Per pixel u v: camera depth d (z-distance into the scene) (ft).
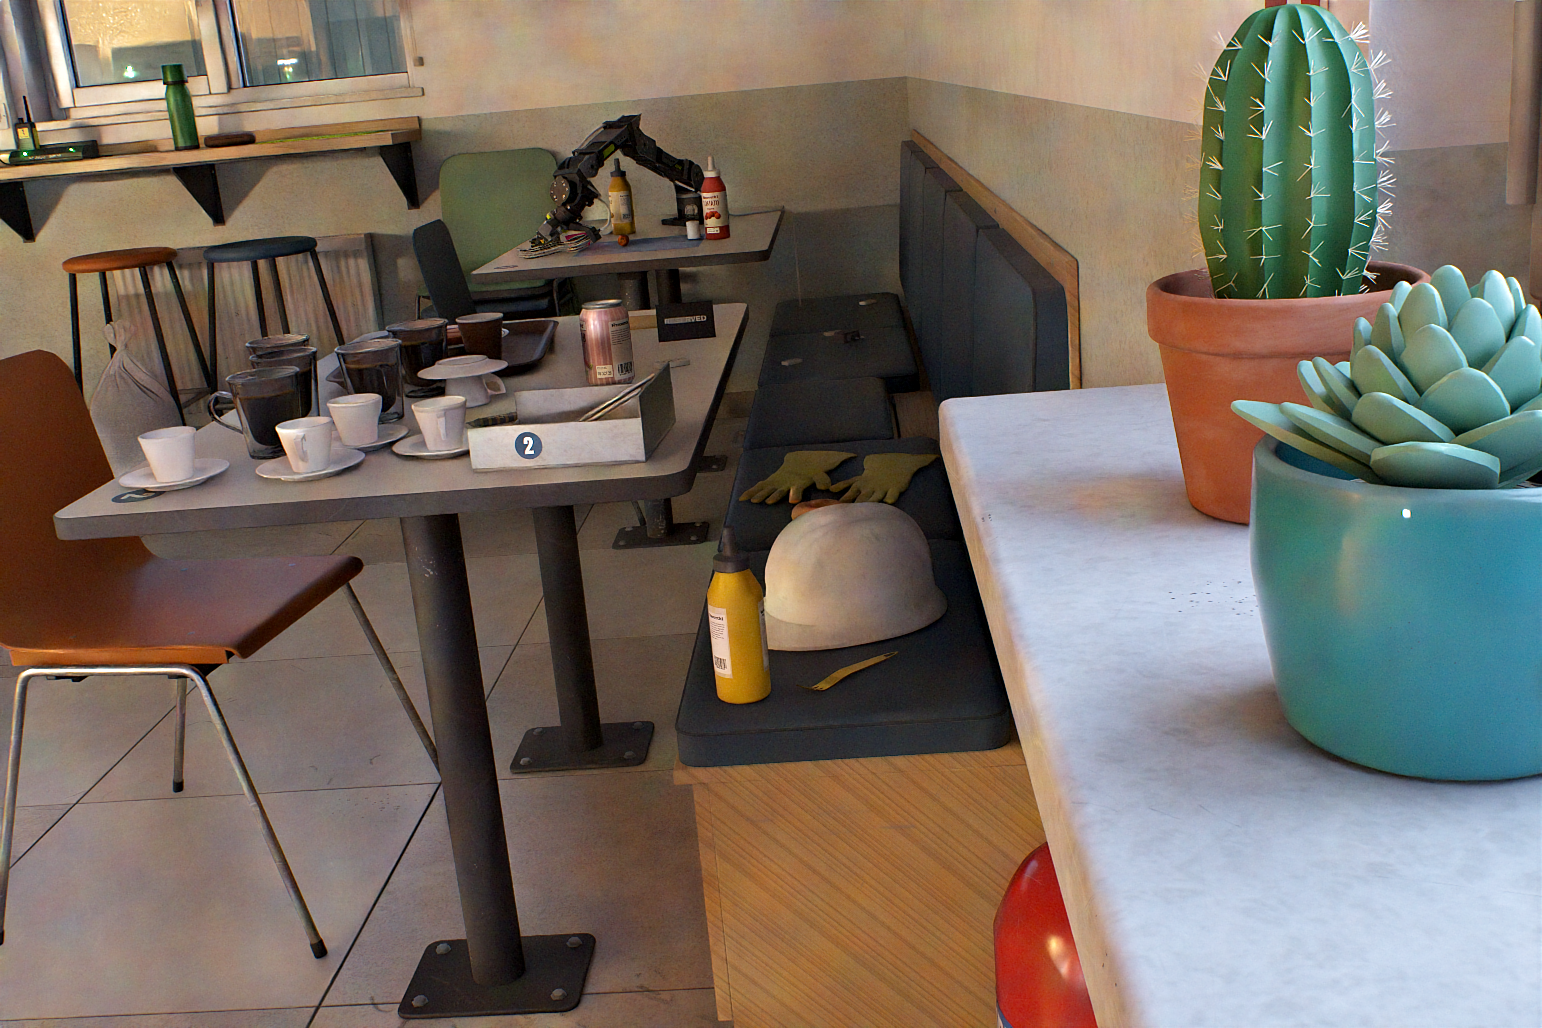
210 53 16.696
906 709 5.522
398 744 9.277
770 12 16.030
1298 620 1.069
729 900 5.694
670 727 9.185
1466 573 0.977
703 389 6.608
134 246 16.992
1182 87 3.302
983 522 1.740
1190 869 0.974
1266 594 1.104
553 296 15.671
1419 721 1.031
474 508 5.300
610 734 9.094
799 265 16.767
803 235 16.673
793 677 5.872
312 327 16.840
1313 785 1.067
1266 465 1.083
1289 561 1.063
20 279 17.148
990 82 7.416
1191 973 0.866
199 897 7.649
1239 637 1.339
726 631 5.567
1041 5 5.424
